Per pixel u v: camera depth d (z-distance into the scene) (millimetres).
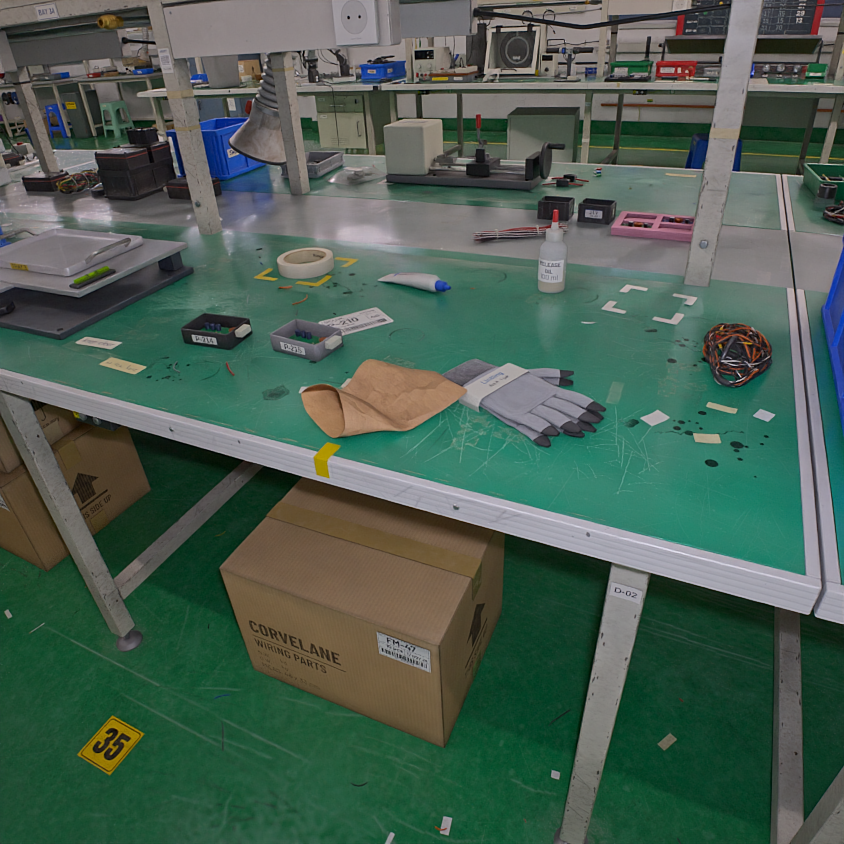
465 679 1234
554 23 1225
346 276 1125
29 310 1051
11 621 1504
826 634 1344
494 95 6938
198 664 1379
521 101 6848
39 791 1150
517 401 707
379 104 4700
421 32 1327
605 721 781
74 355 917
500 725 1223
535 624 1422
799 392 721
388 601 1090
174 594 1555
